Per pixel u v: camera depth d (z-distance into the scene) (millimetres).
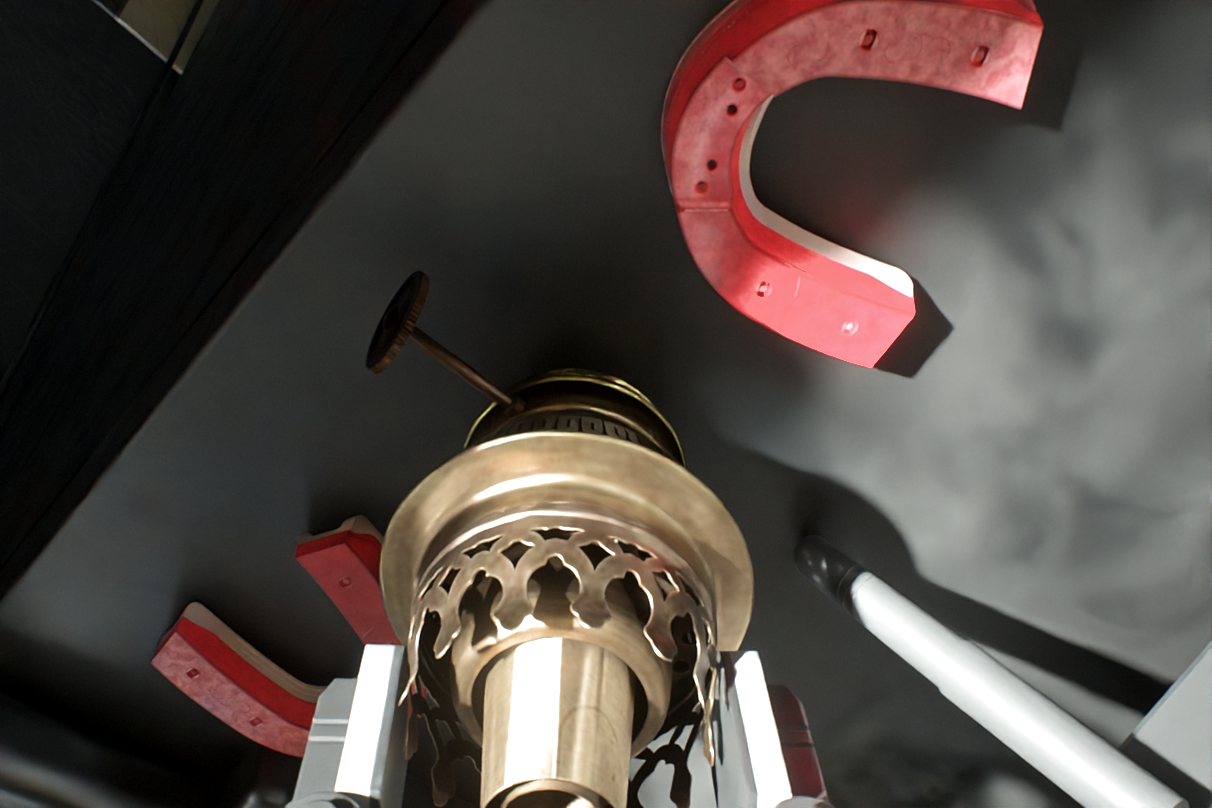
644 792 331
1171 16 204
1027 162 220
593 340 245
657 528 214
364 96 243
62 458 327
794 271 221
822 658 298
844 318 228
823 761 321
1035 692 230
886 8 192
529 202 228
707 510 218
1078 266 232
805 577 270
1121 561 276
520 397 240
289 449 264
